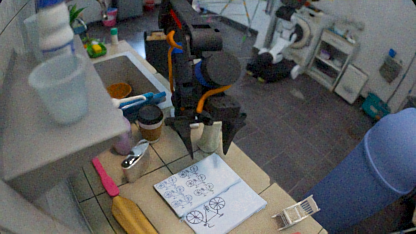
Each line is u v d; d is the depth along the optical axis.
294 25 2.207
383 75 2.081
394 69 1.898
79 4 2.888
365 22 2.017
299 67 2.524
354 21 2.152
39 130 0.171
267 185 0.518
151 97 0.579
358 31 2.178
